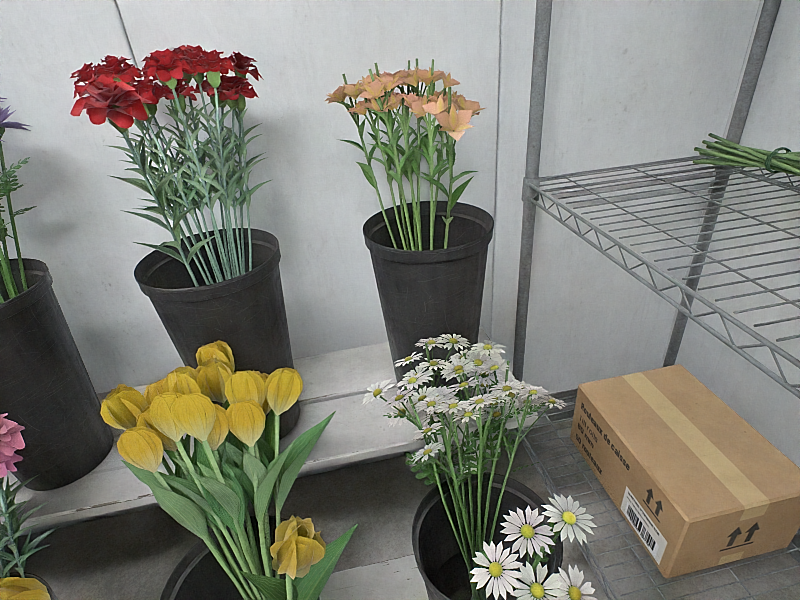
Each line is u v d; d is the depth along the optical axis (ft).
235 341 2.158
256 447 1.951
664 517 2.614
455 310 2.310
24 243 2.696
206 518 2.052
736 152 2.663
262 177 2.768
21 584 1.266
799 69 2.646
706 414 3.024
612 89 2.909
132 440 1.782
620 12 2.694
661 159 3.219
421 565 2.042
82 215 2.681
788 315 2.955
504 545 2.506
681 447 2.819
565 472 3.916
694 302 3.719
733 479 2.609
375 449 2.531
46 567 3.544
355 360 3.196
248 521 2.154
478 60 2.675
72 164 2.542
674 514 2.522
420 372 2.147
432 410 1.929
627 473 2.913
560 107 2.903
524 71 2.754
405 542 3.500
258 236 2.466
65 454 2.386
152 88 2.080
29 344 2.094
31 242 2.700
